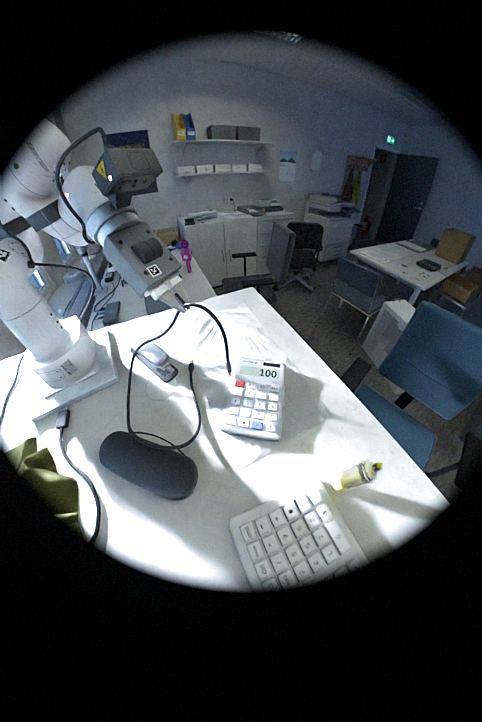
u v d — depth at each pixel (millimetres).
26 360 286
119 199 213
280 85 1902
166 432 290
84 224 221
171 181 2136
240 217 2285
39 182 181
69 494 197
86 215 214
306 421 303
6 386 322
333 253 3148
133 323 504
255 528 181
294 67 1620
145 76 1375
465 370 596
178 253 1802
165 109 1653
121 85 1338
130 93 1421
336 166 2941
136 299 1195
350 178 3063
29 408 293
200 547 173
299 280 2589
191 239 2102
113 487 218
